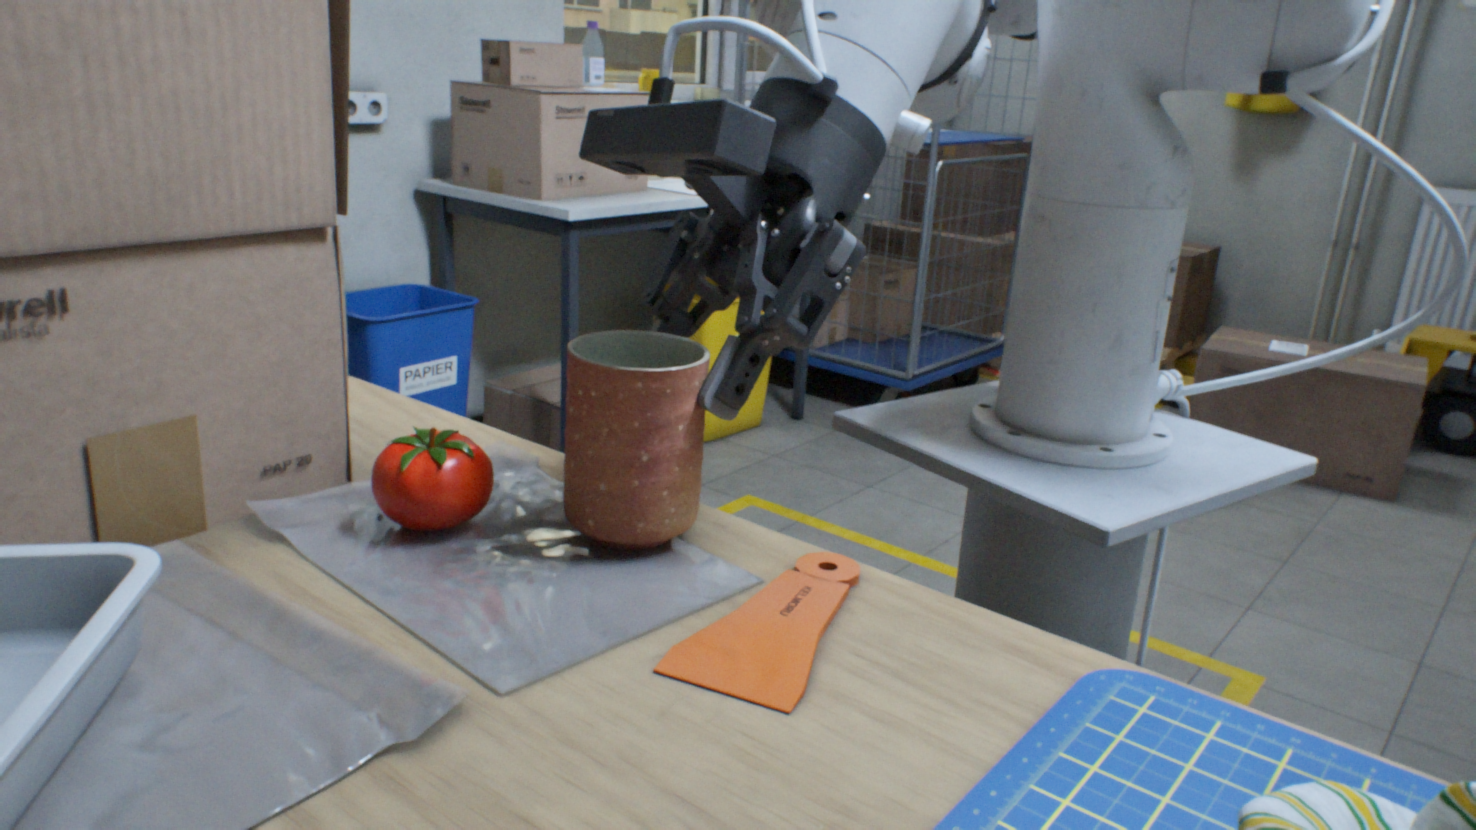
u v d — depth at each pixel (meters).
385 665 0.447
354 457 0.656
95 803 0.364
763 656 0.462
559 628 0.482
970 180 4.258
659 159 0.520
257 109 0.523
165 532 0.536
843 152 0.554
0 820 0.331
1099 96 0.632
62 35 0.452
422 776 0.383
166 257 0.509
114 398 0.505
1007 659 0.480
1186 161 0.653
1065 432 0.688
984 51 0.657
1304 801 0.370
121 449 0.510
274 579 0.510
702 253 0.579
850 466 3.231
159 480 0.528
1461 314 3.955
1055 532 0.696
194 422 0.535
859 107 0.556
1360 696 2.206
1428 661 2.358
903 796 0.388
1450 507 3.219
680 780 0.388
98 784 0.372
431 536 0.561
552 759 0.396
